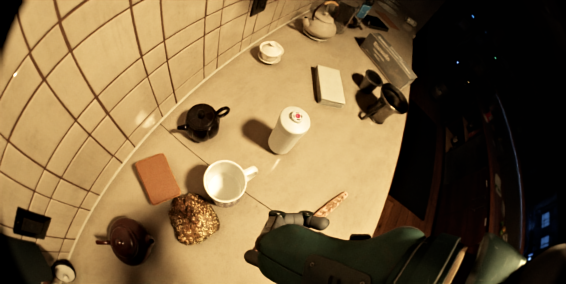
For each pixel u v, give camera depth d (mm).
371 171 595
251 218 438
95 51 164
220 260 375
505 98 3007
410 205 1668
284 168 514
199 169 445
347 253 95
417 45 3590
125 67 247
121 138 335
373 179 585
